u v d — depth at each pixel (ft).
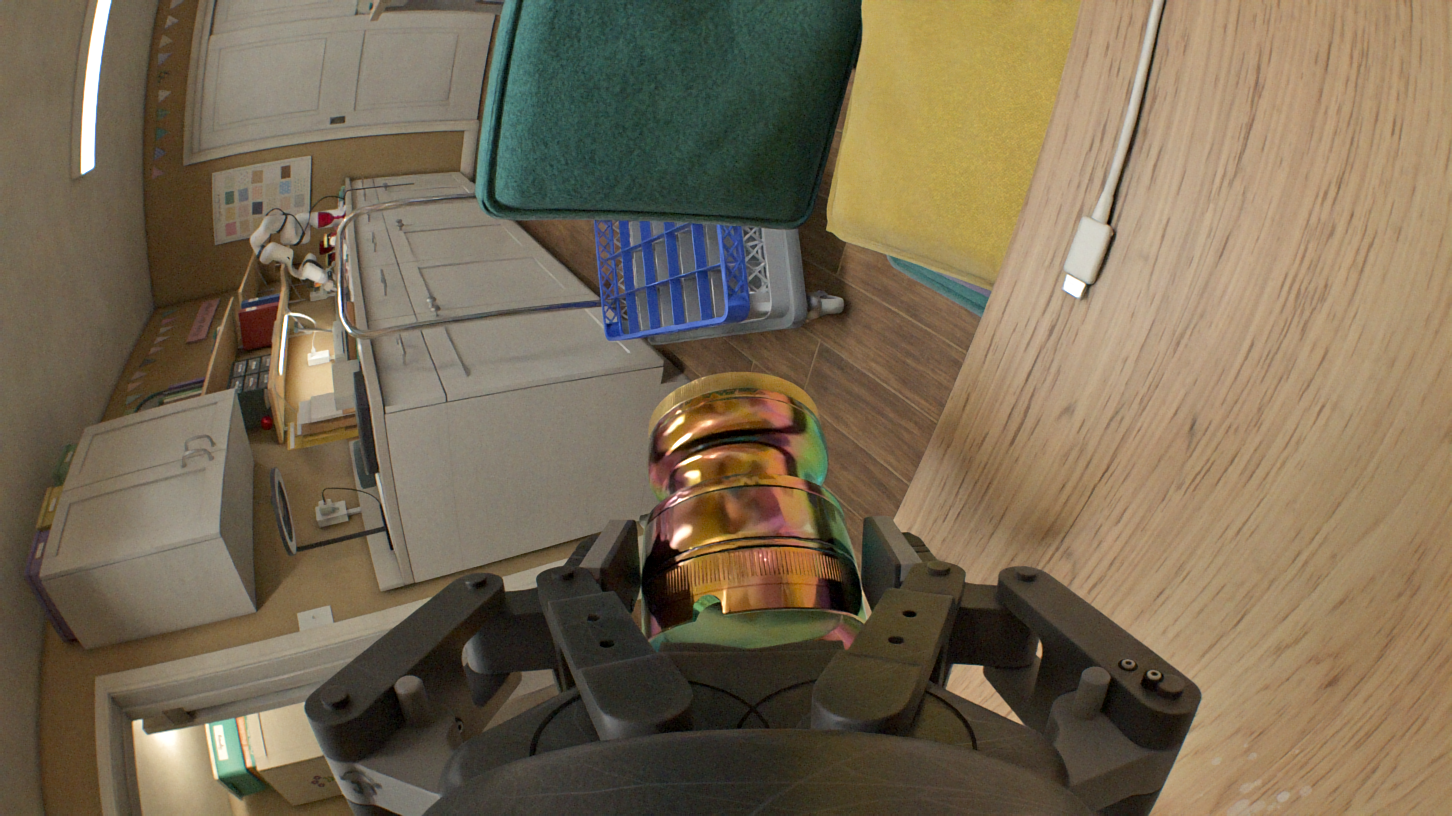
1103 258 0.552
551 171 1.190
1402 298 0.276
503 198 1.183
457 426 4.334
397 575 4.759
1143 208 0.504
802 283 3.580
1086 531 0.634
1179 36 0.398
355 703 0.216
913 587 0.366
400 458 4.116
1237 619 0.477
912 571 0.391
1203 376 0.491
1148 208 0.500
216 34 5.352
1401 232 0.258
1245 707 0.461
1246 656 0.465
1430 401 0.262
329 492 5.425
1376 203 0.276
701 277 3.609
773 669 0.284
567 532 5.792
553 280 6.521
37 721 1.317
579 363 4.986
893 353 3.805
